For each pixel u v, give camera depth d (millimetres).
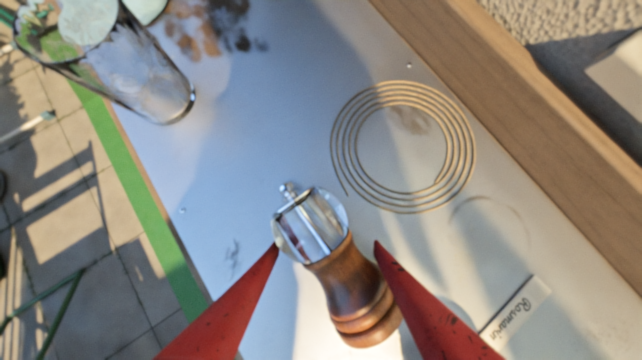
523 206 205
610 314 185
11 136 1121
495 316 187
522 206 205
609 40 145
